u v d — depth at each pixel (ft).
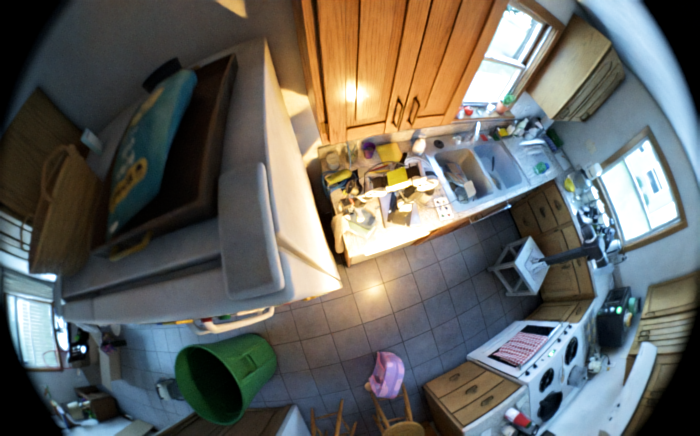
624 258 2.228
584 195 3.567
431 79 1.552
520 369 2.586
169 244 0.610
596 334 2.051
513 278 5.747
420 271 5.954
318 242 2.049
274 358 4.635
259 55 1.148
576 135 3.651
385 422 3.003
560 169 4.078
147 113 0.559
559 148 4.466
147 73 1.083
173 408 3.394
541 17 1.180
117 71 0.778
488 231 6.440
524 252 4.575
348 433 3.515
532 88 2.842
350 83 1.435
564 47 1.482
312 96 1.698
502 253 5.717
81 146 0.887
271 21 1.328
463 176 4.482
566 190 3.779
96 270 0.515
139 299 0.518
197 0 0.756
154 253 0.591
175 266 0.594
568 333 2.449
